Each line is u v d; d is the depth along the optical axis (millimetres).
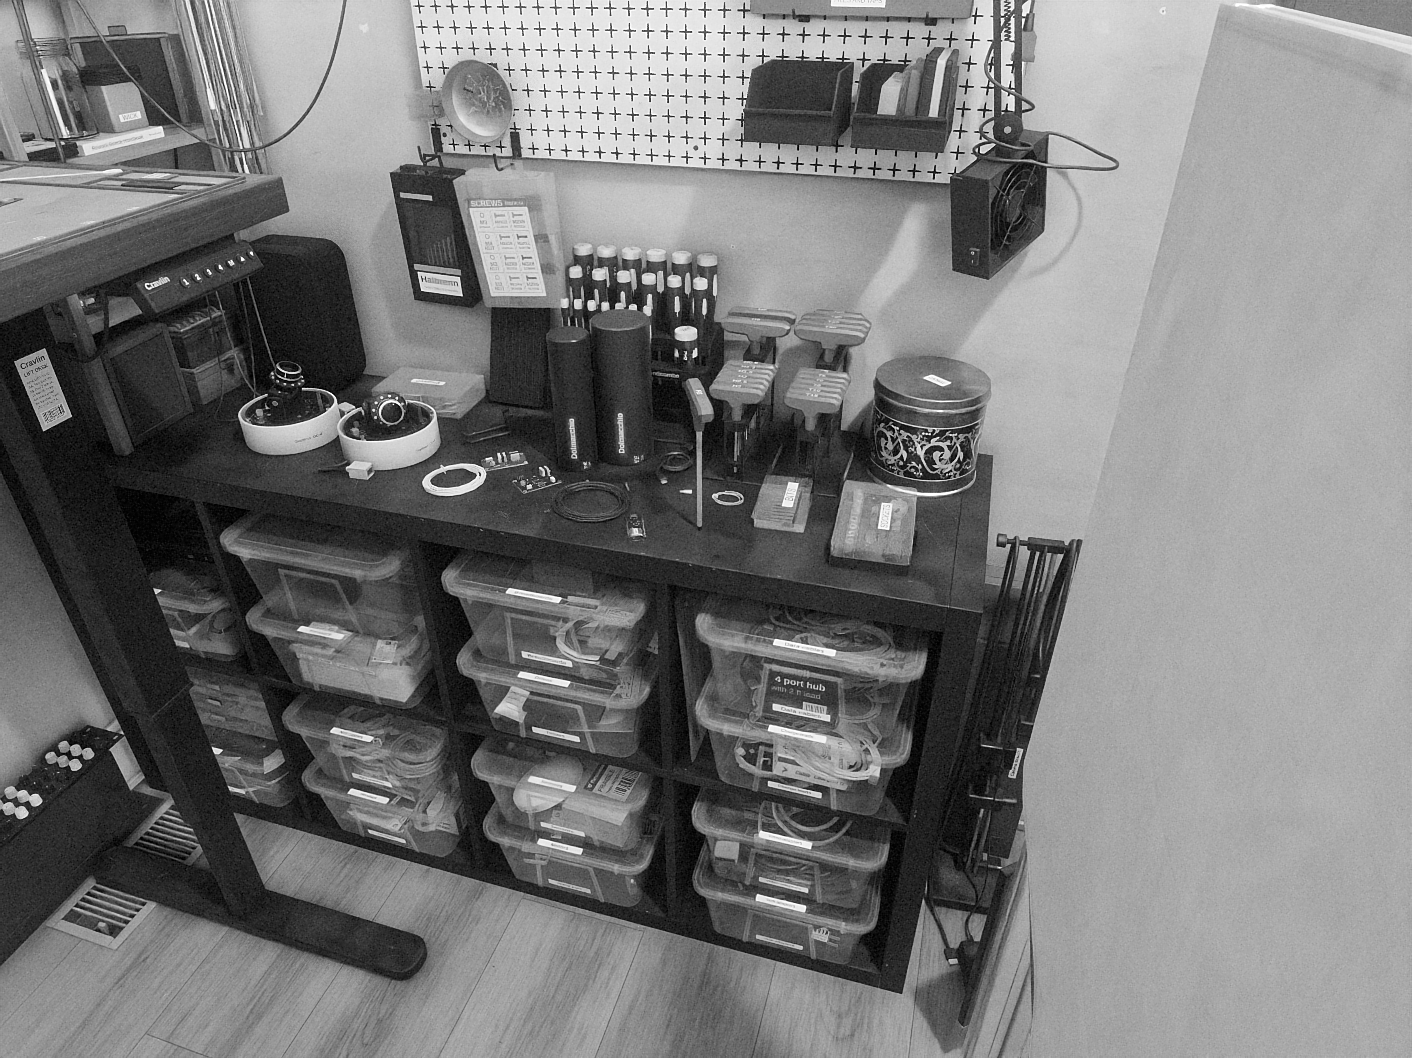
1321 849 242
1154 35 1043
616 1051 1373
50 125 1127
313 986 1457
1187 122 1079
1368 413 248
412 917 1563
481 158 1354
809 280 1310
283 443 1338
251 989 1451
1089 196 1151
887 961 1413
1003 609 1275
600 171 1314
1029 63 1094
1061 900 559
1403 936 196
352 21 1301
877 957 1458
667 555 1129
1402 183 244
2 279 684
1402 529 225
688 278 1317
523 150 1307
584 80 1232
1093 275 1198
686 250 1339
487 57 1252
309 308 1431
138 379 1358
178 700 1300
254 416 1385
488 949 1513
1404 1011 192
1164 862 363
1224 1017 287
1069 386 1283
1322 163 308
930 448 1204
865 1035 1393
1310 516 275
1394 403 236
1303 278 311
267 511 1282
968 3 1015
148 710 1247
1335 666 249
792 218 1271
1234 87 420
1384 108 263
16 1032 1387
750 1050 1374
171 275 836
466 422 1438
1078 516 1381
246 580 1426
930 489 1237
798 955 1470
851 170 1195
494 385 1477
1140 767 420
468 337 1524
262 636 1480
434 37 1258
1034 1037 559
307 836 1704
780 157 1212
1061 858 576
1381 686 225
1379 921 206
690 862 1552
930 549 1139
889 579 1086
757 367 1265
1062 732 622
